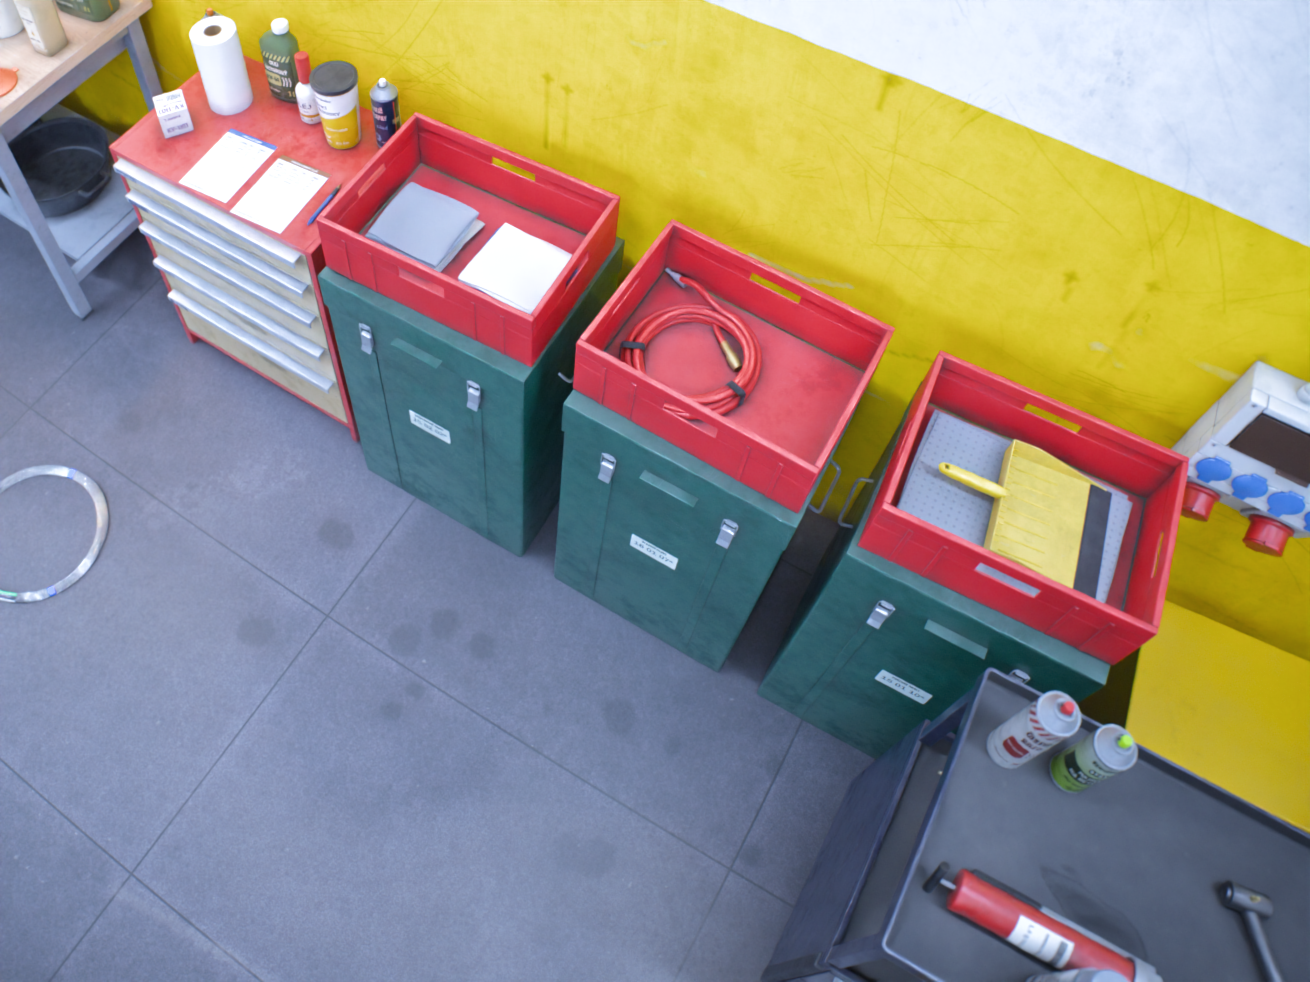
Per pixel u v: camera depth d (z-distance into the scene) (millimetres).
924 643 1900
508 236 2229
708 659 2530
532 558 2765
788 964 1818
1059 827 1471
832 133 1905
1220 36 1366
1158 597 1583
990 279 1922
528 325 1969
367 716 2510
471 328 2095
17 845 2311
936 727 1744
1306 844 1427
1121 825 1467
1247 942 1362
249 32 2755
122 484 2914
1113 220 1675
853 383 2040
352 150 2517
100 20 2806
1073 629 1658
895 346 2200
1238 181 1493
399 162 2335
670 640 2580
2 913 2218
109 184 3398
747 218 2192
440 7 2271
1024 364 2017
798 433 1974
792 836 2310
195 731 2486
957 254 1928
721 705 2509
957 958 1369
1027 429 1909
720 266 2108
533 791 2394
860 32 1720
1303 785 1842
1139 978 1285
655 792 2385
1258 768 1865
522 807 2371
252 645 2624
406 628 2650
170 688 2553
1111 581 1737
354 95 2404
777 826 2326
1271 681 1968
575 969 2150
